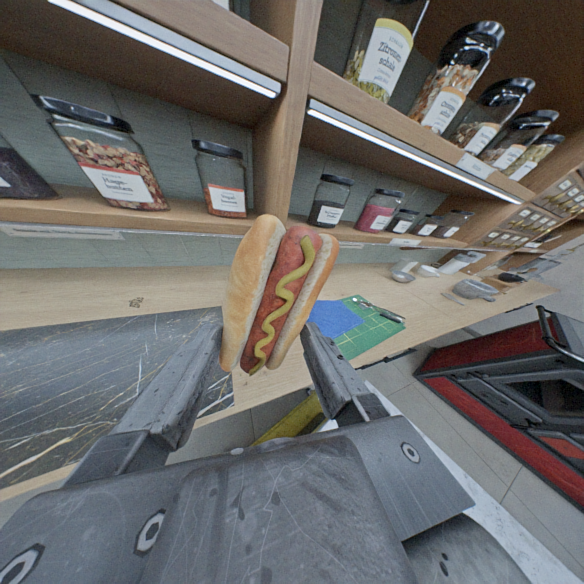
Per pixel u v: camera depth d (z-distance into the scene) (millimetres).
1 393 208
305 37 142
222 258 579
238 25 130
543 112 308
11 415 193
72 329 296
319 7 132
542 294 980
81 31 145
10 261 390
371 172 479
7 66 210
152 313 360
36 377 228
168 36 126
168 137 302
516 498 718
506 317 1482
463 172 327
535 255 1214
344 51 281
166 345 301
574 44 249
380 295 616
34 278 390
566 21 225
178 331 330
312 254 70
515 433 801
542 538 635
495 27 193
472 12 235
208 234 277
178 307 388
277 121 200
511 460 835
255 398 252
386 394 1020
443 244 564
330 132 261
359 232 416
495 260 948
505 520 277
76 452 178
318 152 396
